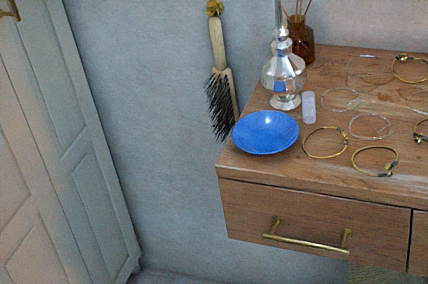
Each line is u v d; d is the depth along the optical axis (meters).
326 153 1.021
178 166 1.621
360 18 1.193
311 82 1.164
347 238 1.038
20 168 1.327
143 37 1.390
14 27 1.261
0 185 1.277
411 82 1.127
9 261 1.335
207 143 1.535
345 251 0.996
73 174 1.515
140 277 1.943
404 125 1.051
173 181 1.665
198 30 1.331
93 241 1.648
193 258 1.855
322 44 1.251
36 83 1.348
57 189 1.457
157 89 1.475
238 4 1.259
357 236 1.027
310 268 1.712
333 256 1.077
